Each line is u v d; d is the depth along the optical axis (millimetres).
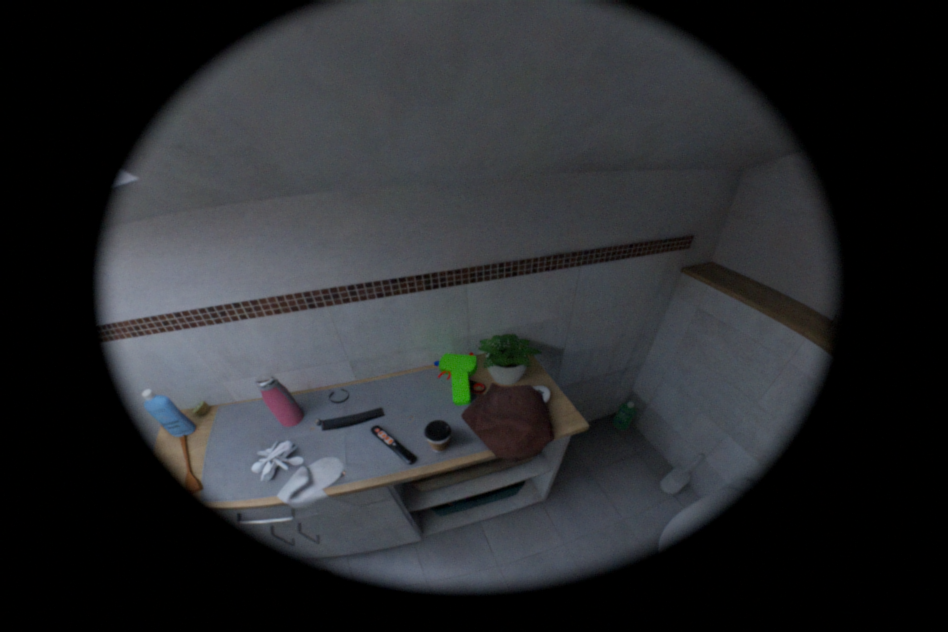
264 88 319
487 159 682
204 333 809
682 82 428
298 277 816
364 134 482
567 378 1445
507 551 1170
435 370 1100
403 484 1065
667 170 969
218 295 774
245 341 862
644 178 961
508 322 1126
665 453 1520
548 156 717
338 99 375
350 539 964
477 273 967
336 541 951
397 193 773
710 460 1241
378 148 543
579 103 479
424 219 830
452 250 906
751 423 1042
